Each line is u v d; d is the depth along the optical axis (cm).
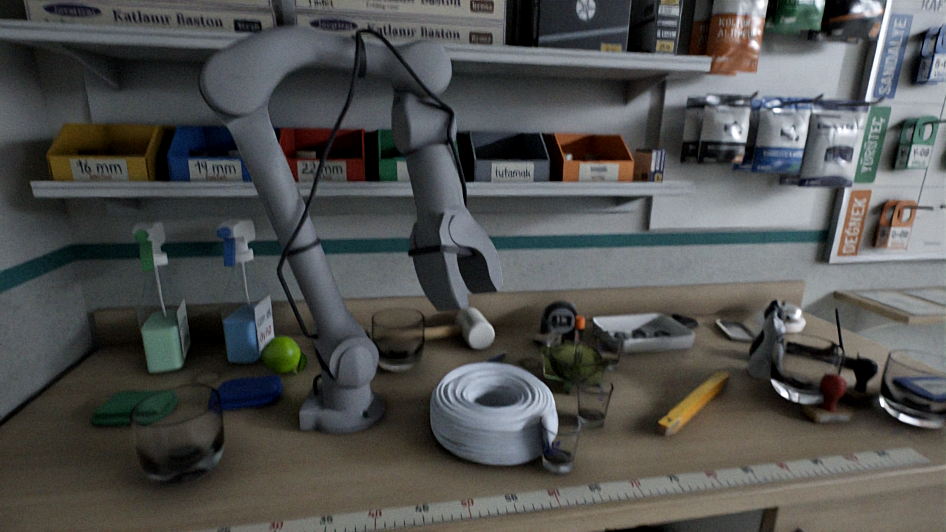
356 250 96.4
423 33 73.6
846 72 105.5
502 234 101.1
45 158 80.5
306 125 87.5
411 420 69.7
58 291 82.7
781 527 62.5
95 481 56.5
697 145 95.3
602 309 108.0
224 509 52.8
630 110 97.6
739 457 63.1
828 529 64.2
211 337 94.0
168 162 69.9
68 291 85.3
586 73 85.6
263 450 62.6
